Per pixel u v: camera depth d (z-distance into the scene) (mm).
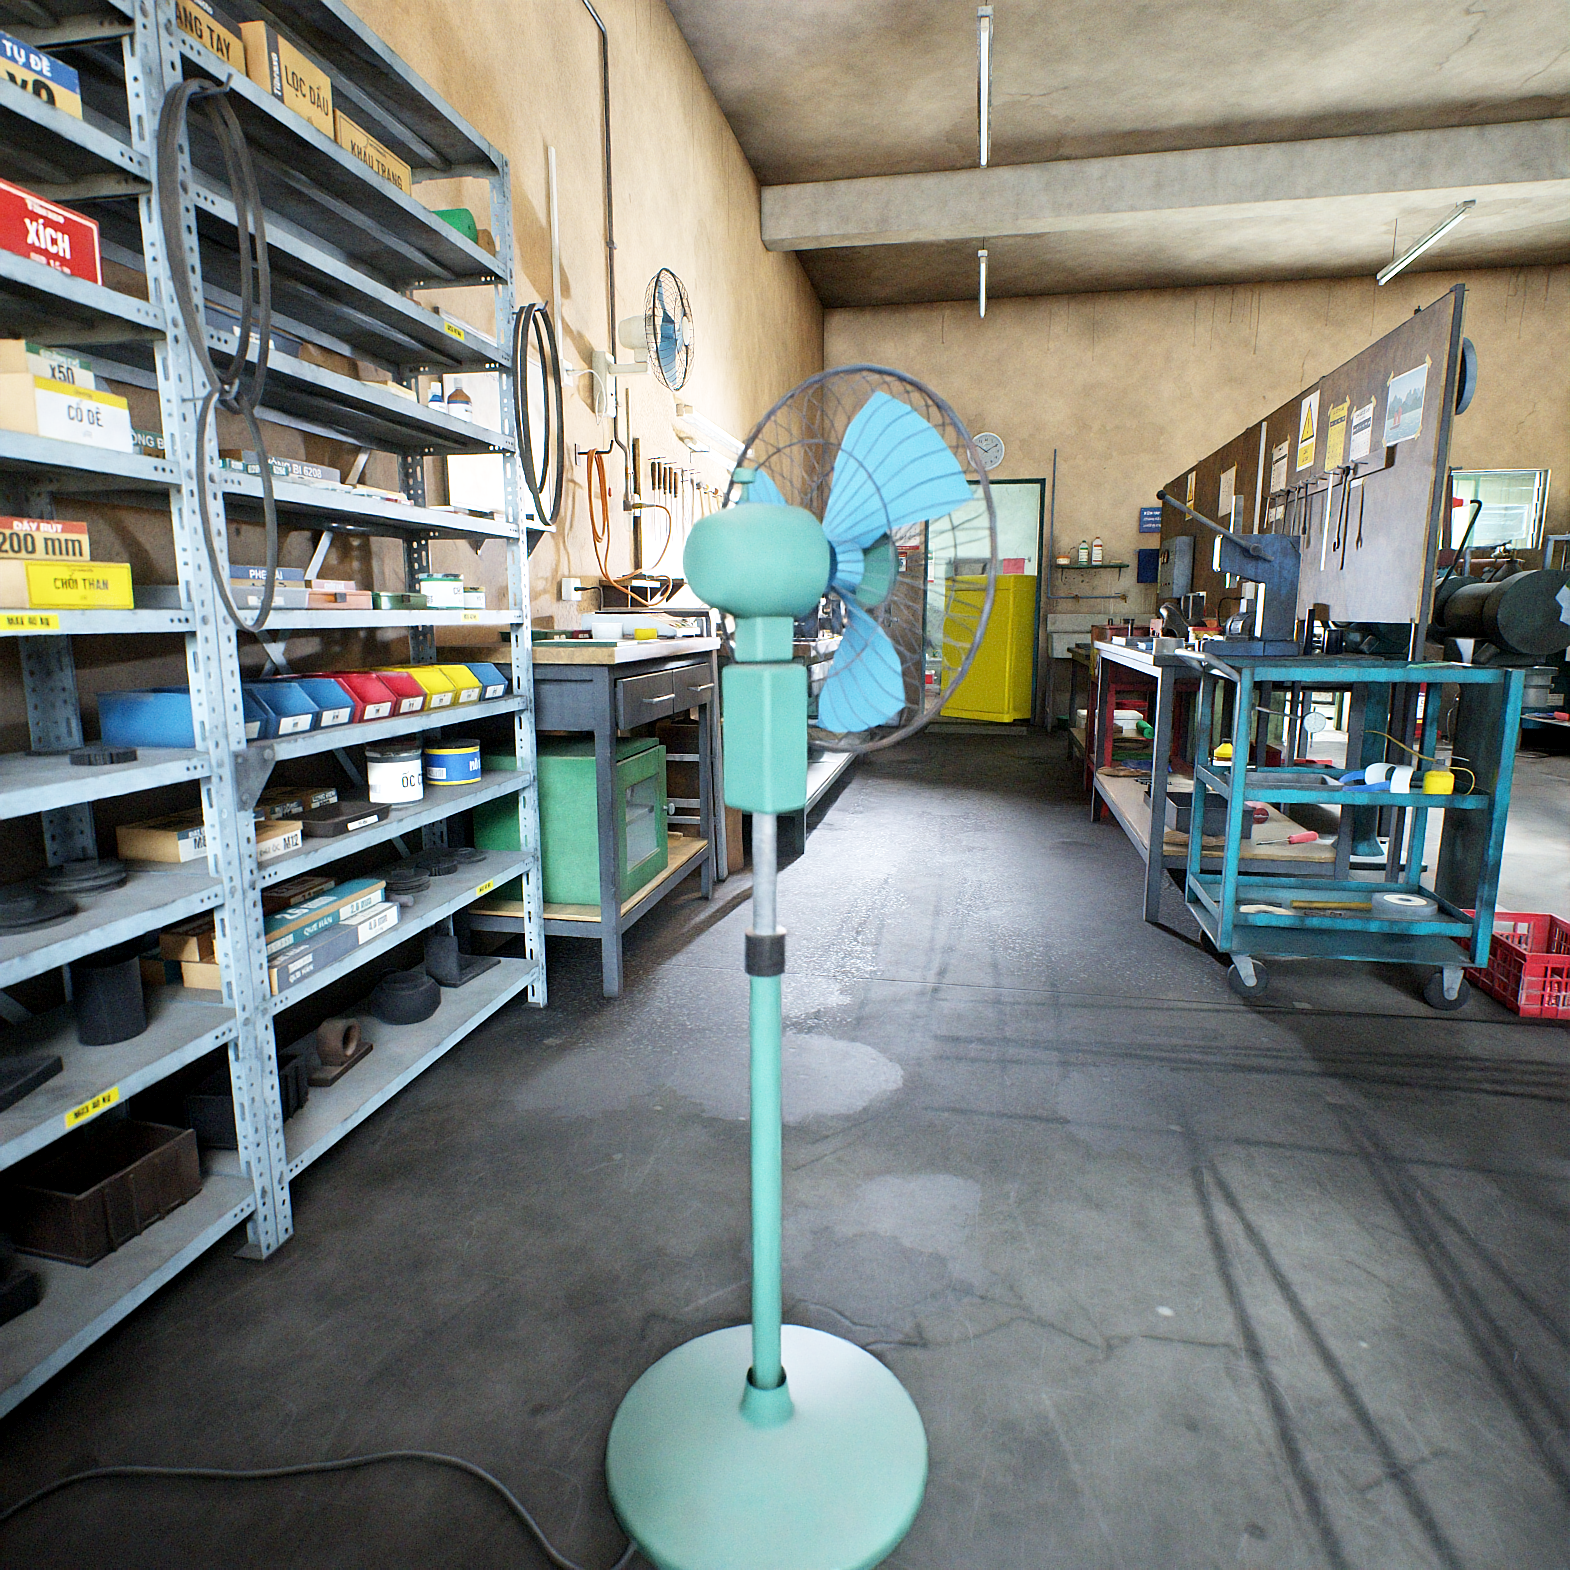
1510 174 5214
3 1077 1213
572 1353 1336
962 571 12447
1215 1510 1102
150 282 1313
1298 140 5375
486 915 2879
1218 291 7776
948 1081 2108
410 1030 2080
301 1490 1128
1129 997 2566
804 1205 1669
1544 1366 1311
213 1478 1144
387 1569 1035
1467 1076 2128
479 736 2803
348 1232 1598
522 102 2930
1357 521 3170
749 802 1017
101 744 1496
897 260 7213
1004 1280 1481
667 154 4241
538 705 2523
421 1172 1768
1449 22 4303
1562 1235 1586
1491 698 2980
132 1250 1364
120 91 1449
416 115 1979
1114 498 8182
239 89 1399
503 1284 1474
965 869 3840
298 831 1627
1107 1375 1297
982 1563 1041
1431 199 5425
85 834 1487
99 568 1259
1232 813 2454
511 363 2225
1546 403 7477
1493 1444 1189
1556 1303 1431
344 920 1773
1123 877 3722
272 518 1383
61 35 1275
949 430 8342
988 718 8970
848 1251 1549
